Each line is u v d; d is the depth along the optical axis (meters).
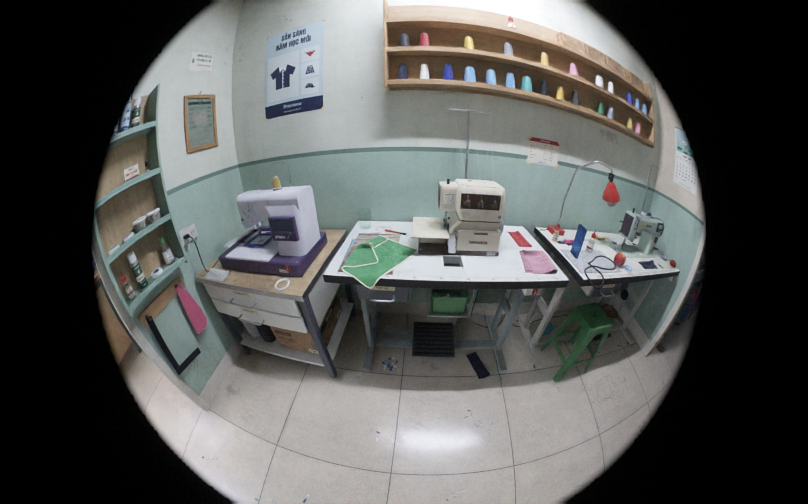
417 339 1.318
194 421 0.635
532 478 0.503
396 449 0.780
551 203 1.154
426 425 0.898
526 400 0.941
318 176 1.224
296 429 0.827
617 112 0.772
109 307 0.577
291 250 0.921
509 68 0.826
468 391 1.062
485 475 0.599
